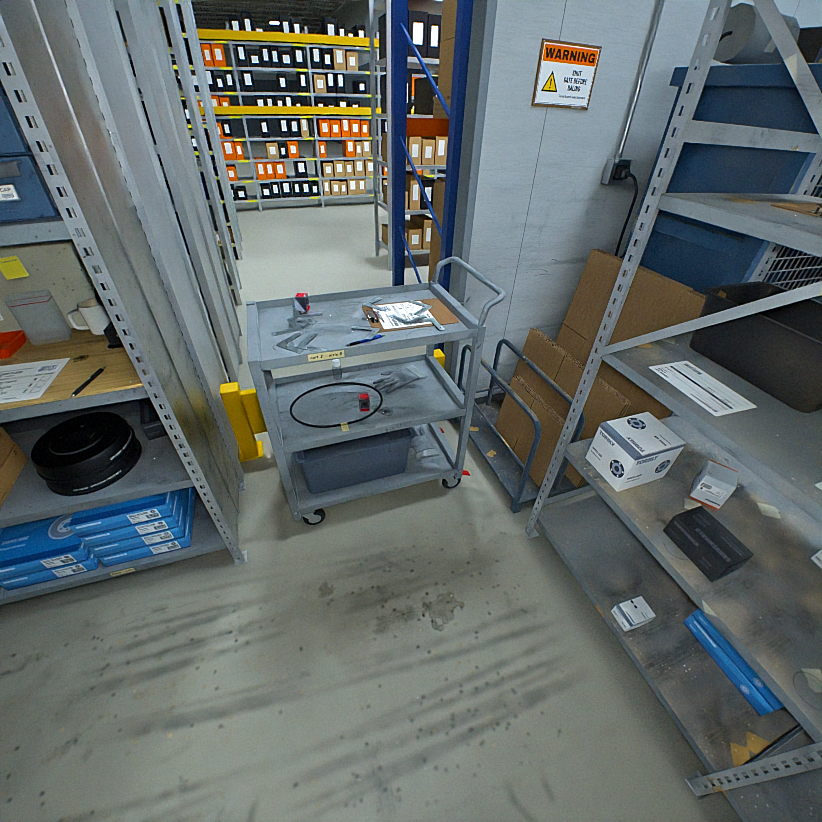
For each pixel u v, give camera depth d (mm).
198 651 1290
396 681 1242
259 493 1834
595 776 1056
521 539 1675
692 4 1359
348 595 1464
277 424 1404
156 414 1345
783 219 672
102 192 869
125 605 1398
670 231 1590
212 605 1415
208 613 1391
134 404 1460
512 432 1965
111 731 1100
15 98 595
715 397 905
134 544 1338
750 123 1260
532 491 1786
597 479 1220
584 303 1916
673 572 988
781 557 1007
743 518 1109
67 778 1007
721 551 939
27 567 1238
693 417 859
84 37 863
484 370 2178
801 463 736
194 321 1577
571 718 1168
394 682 1240
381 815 987
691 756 1088
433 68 3633
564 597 1475
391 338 1275
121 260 921
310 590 1474
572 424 1263
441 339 1260
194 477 1211
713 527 995
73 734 1087
